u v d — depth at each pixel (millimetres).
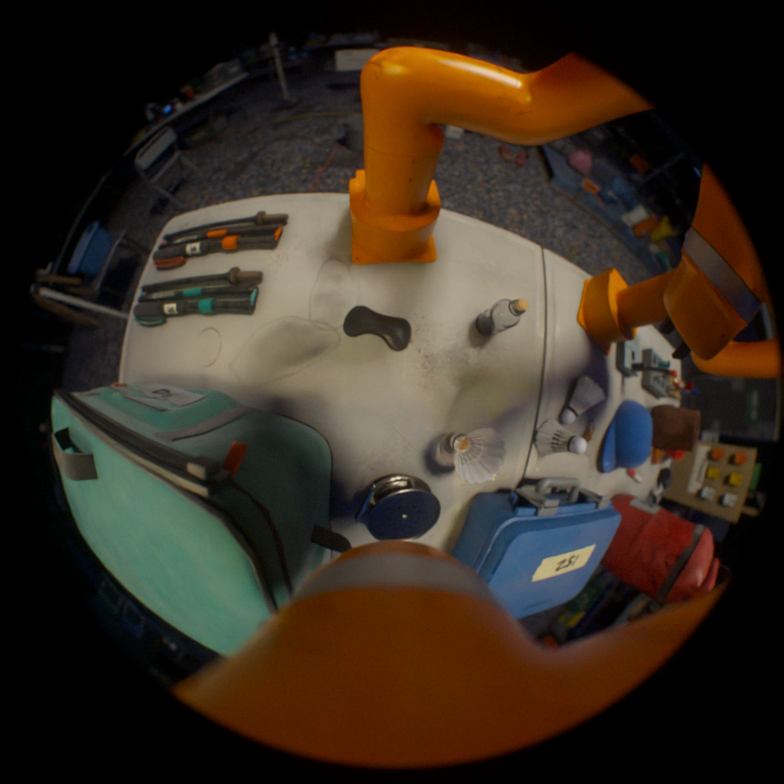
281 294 286
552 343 330
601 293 282
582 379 302
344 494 299
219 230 249
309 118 935
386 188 174
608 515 219
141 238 798
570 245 1163
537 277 327
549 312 330
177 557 70
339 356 296
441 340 310
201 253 265
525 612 200
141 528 67
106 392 117
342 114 957
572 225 1178
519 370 323
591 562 211
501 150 1068
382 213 217
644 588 128
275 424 217
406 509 258
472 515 290
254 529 90
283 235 283
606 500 233
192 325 269
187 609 66
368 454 302
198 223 259
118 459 65
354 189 219
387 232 228
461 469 242
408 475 285
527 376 324
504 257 320
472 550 253
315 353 293
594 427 341
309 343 292
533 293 325
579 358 337
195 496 77
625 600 1114
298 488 161
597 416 345
